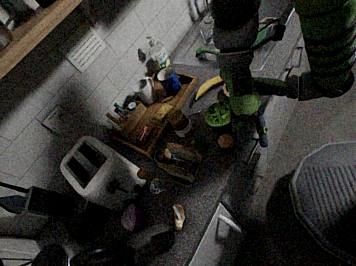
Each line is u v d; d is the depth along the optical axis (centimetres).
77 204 76.9
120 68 85.4
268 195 130.0
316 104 148.7
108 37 77.3
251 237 121.6
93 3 69.5
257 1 29.2
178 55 101.8
